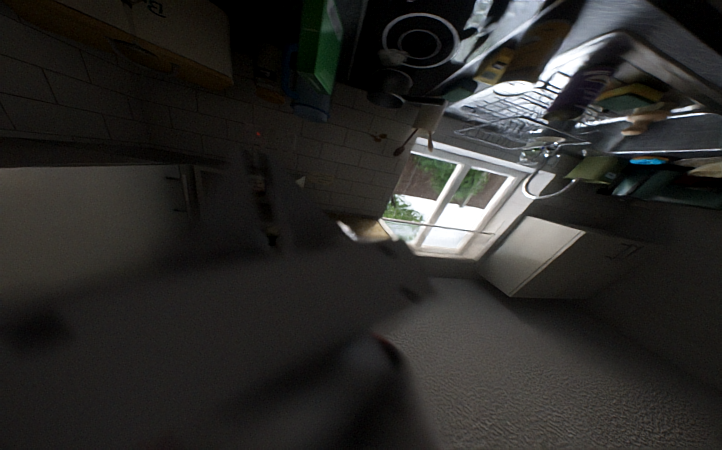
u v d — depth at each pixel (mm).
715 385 951
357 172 902
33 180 255
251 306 52
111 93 565
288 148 778
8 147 322
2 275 247
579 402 738
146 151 603
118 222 378
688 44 295
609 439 635
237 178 88
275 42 522
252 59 629
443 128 845
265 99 651
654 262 1195
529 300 1430
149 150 640
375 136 821
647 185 889
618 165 893
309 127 766
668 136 705
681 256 1112
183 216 557
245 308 51
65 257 308
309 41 350
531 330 1098
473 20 325
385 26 378
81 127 516
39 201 265
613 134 809
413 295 78
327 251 74
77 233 316
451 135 868
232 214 74
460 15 320
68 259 312
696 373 1001
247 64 634
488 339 963
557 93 464
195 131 718
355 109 754
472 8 304
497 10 285
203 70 457
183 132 714
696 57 313
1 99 386
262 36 506
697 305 1037
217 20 430
